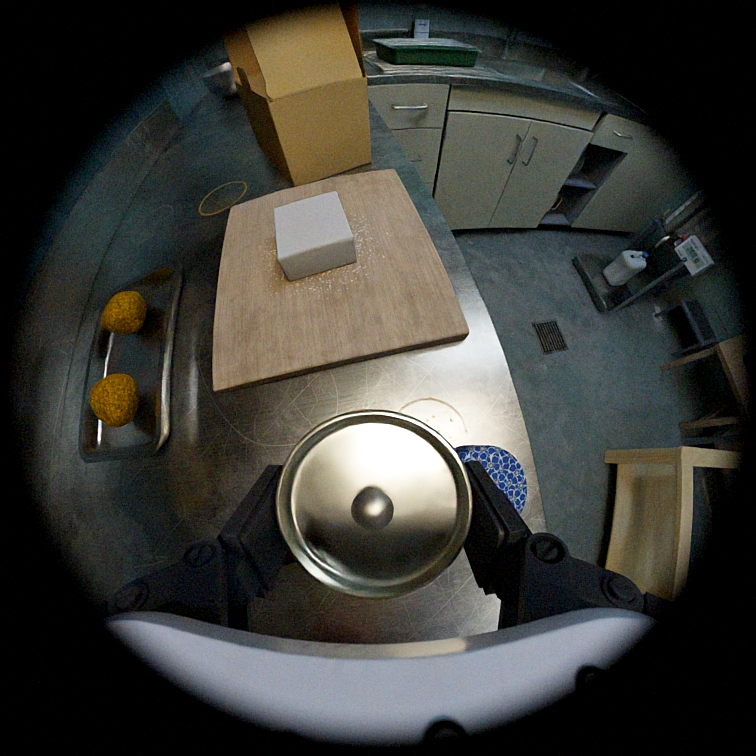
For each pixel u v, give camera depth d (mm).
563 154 779
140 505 177
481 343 217
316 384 210
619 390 1082
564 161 816
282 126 200
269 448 195
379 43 514
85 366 225
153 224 300
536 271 1308
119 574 152
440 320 207
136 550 162
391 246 232
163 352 197
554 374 1122
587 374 1116
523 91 536
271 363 200
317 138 234
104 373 215
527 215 1187
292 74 156
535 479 181
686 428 940
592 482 954
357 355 200
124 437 196
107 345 225
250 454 194
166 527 172
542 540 51
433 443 84
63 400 210
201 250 267
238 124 407
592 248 1386
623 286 1191
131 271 269
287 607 154
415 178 291
